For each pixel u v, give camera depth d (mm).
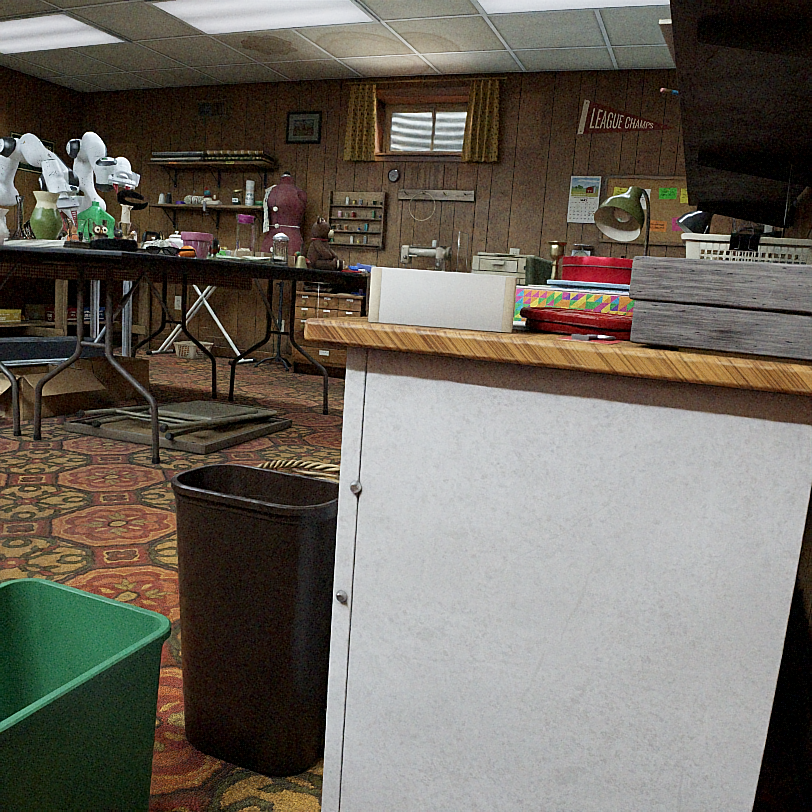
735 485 654
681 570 680
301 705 999
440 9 3942
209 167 5872
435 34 4346
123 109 6211
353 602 815
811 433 626
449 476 755
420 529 774
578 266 1751
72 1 4131
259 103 5721
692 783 699
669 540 681
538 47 4437
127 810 817
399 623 797
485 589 755
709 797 695
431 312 763
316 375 5387
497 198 5122
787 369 606
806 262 1335
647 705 707
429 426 757
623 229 2363
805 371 601
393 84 5300
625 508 693
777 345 618
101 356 3989
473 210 5196
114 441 2915
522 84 4963
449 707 787
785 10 797
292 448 3023
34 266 3620
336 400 4322
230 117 5831
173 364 5433
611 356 658
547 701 745
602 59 4561
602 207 2333
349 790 849
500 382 723
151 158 5908
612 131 4785
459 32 4281
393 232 5437
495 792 779
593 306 942
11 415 3196
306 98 5567
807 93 1092
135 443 2908
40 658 926
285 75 5466
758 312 623
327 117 5524
